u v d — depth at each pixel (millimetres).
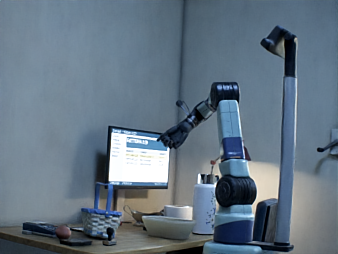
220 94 2035
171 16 3402
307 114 2961
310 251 2867
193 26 3462
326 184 2856
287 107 1890
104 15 2890
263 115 3120
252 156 3137
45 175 2556
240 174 1961
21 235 2123
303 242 2898
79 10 2733
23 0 2426
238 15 3275
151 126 3239
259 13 3191
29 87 2472
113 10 2950
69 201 2687
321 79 2928
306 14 3010
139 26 3139
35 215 2500
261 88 3143
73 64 2706
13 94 2394
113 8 2949
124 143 2808
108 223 2211
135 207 3117
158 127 3296
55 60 2605
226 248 1867
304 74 2991
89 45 2799
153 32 3249
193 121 2401
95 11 2831
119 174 2776
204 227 2560
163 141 2365
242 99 3210
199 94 3389
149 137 2980
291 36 1903
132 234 2446
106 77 2911
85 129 2782
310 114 2950
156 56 3275
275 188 3032
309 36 2990
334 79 2882
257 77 3164
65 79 2662
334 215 2810
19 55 2418
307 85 2975
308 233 2887
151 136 2995
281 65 3080
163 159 3087
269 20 3148
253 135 3146
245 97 3200
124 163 2808
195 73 3421
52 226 2228
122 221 2992
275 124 3071
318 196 2876
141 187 2924
